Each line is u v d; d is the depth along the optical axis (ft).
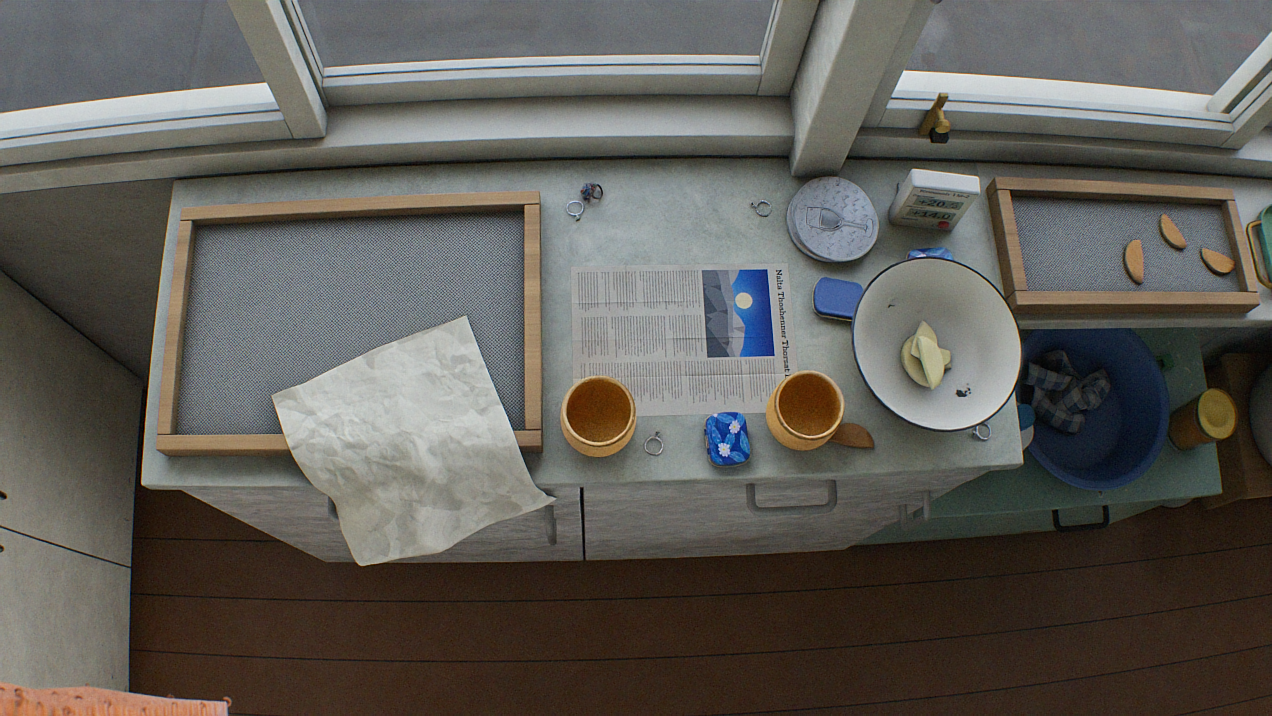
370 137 3.897
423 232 3.902
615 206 4.009
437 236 3.898
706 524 5.042
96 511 5.832
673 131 3.930
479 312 3.811
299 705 6.338
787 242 3.982
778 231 3.995
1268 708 6.393
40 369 5.178
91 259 4.739
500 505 3.862
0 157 3.764
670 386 3.798
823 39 3.378
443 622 6.538
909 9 2.971
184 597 6.518
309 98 3.618
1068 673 6.495
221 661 6.401
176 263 3.782
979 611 6.624
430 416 3.644
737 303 3.901
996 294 3.656
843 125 3.668
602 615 6.580
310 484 3.658
